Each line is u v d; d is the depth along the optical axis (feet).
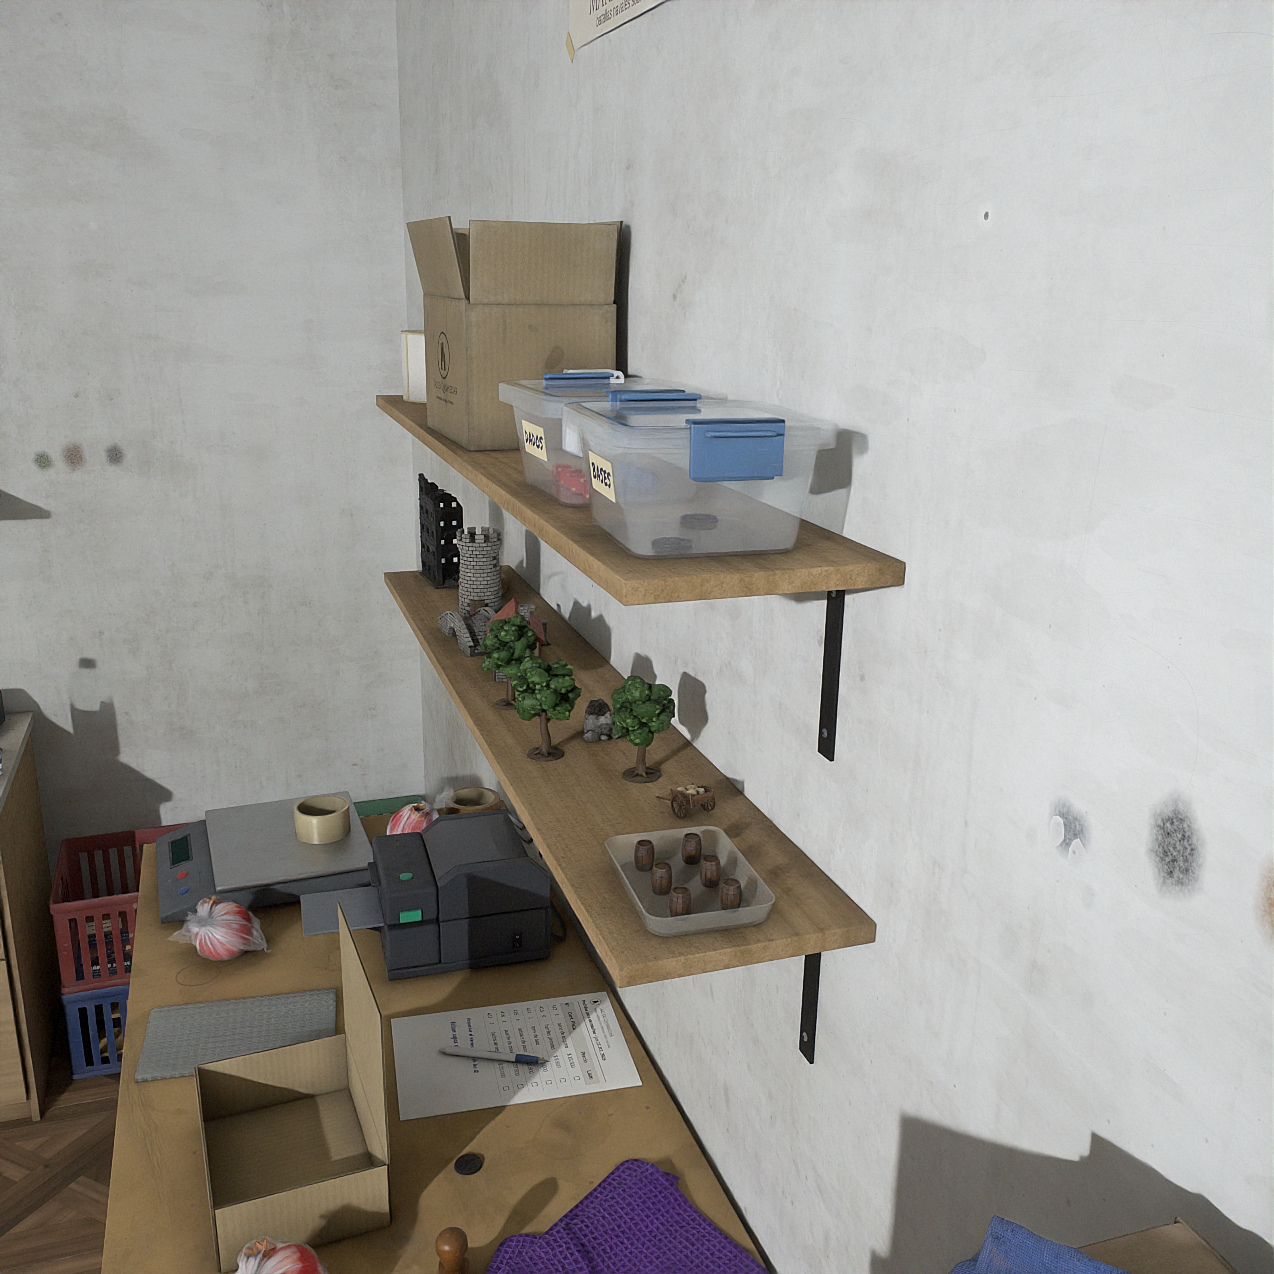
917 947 3.044
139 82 8.877
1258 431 1.923
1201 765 2.094
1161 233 2.084
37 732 9.896
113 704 10.033
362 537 10.328
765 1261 4.171
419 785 11.124
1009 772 2.620
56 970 10.057
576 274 4.541
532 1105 4.842
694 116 3.968
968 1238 2.925
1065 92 2.284
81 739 10.026
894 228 2.882
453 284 4.545
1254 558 1.951
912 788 3.006
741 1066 4.239
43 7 8.562
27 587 9.570
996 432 2.569
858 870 3.307
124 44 8.782
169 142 9.046
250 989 5.583
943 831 2.887
